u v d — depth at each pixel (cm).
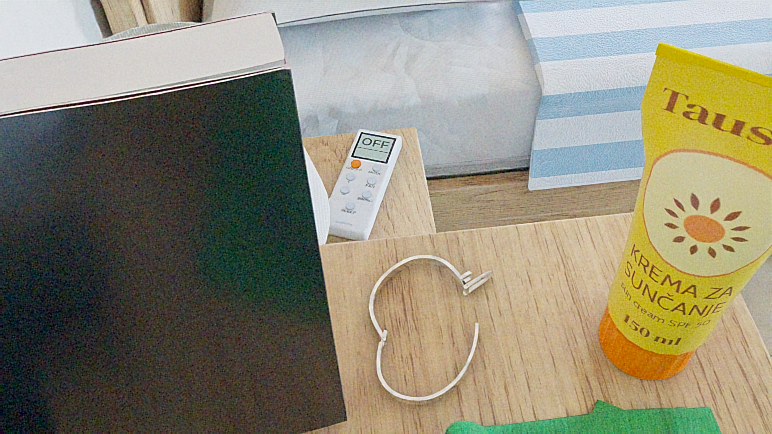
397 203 87.4
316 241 23.3
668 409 33.9
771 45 100.5
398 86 99.6
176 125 18.2
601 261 39.4
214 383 28.6
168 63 18.0
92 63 18.1
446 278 39.0
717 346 36.2
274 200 21.3
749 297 136.1
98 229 20.6
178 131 18.4
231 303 24.6
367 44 104.3
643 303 30.9
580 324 37.1
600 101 100.1
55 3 69.7
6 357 24.4
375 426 34.1
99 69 17.9
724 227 26.7
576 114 102.3
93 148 18.2
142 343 25.5
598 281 38.7
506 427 33.7
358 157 89.3
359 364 36.1
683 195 26.9
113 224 20.5
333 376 30.6
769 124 24.4
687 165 26.6
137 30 53.8
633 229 30.2
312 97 98.9
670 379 35.2
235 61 18.0
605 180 111.1
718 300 29.4
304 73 100.9
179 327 25.1
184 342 25.9
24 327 23.4
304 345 28.0
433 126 103.8
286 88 18.3
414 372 35.7
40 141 17.7
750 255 27.3
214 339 26.1
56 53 18.3
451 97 99.8
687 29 102.8
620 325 33.2
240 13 97.9
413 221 85.7
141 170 19.1
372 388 35.3
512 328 37.1
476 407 34.6
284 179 20.7
